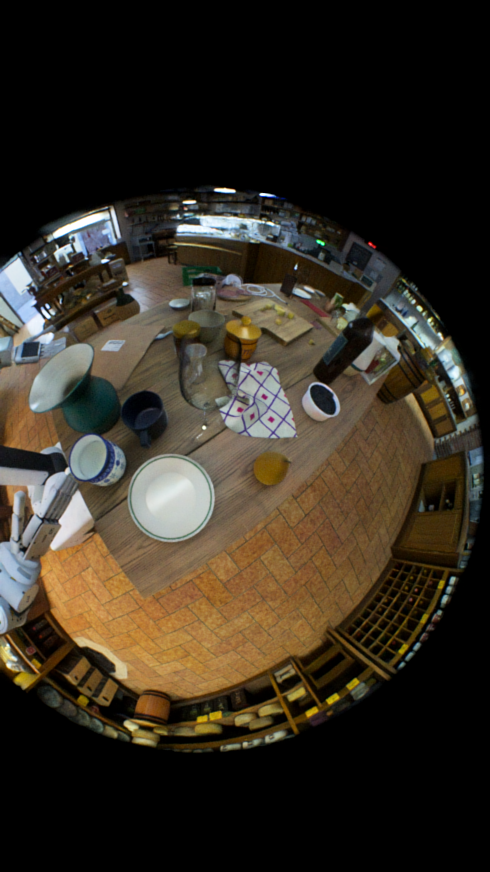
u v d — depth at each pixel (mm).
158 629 881
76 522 671
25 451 427
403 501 1021
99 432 322
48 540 218
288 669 656
